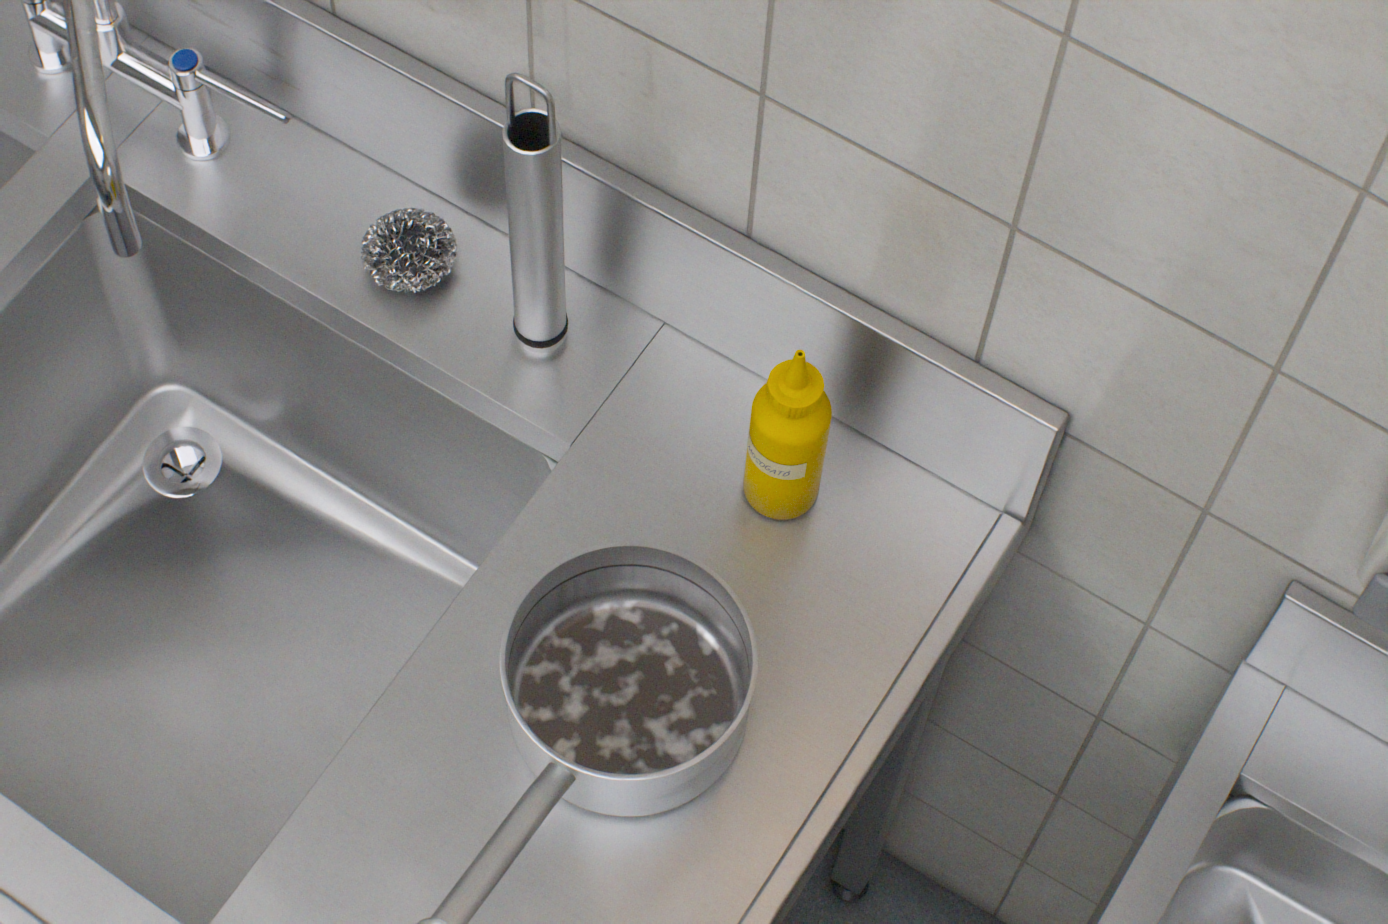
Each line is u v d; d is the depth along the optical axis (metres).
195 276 1.900
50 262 1.845
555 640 1.632
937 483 1.720
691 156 1.609
